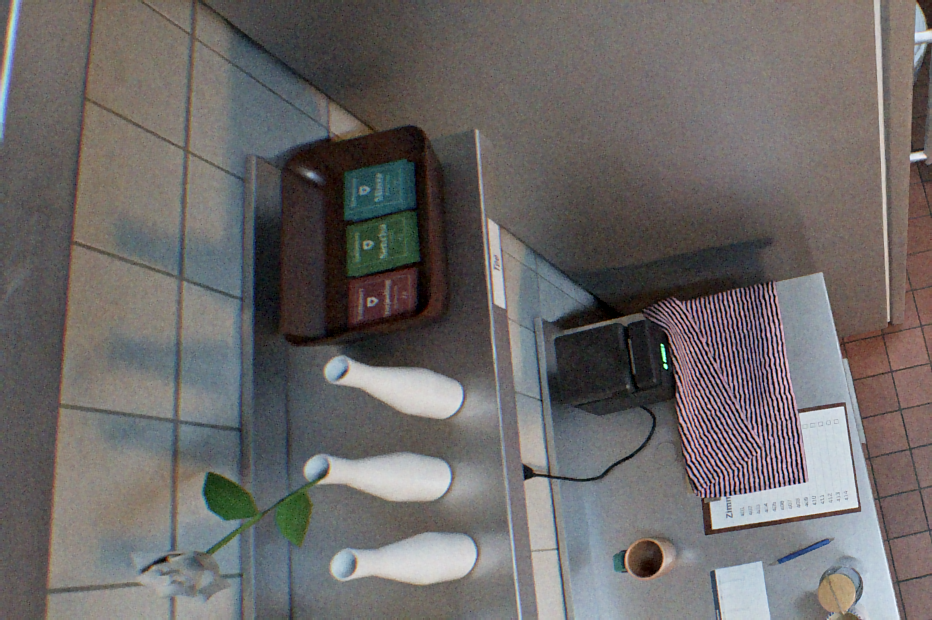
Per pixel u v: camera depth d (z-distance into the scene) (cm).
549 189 94.2
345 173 61.3
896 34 79.6
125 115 49.7
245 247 57.2
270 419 55.4
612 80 76.3
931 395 201.4
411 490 51.0
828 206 118.9
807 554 108.0
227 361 54.1
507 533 54.3
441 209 59.8
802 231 126.3
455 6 61.8
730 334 116.3
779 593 106.7
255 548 51.4
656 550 107.8
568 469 107.8
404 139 59.9
